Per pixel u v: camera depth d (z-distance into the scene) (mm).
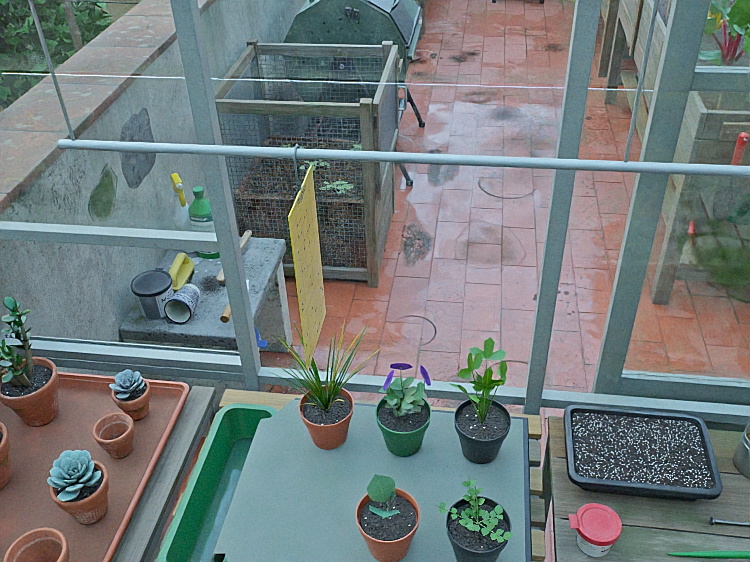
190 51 1081
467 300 2911
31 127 1855
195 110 1139
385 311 2873
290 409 1290
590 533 1116
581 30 983
